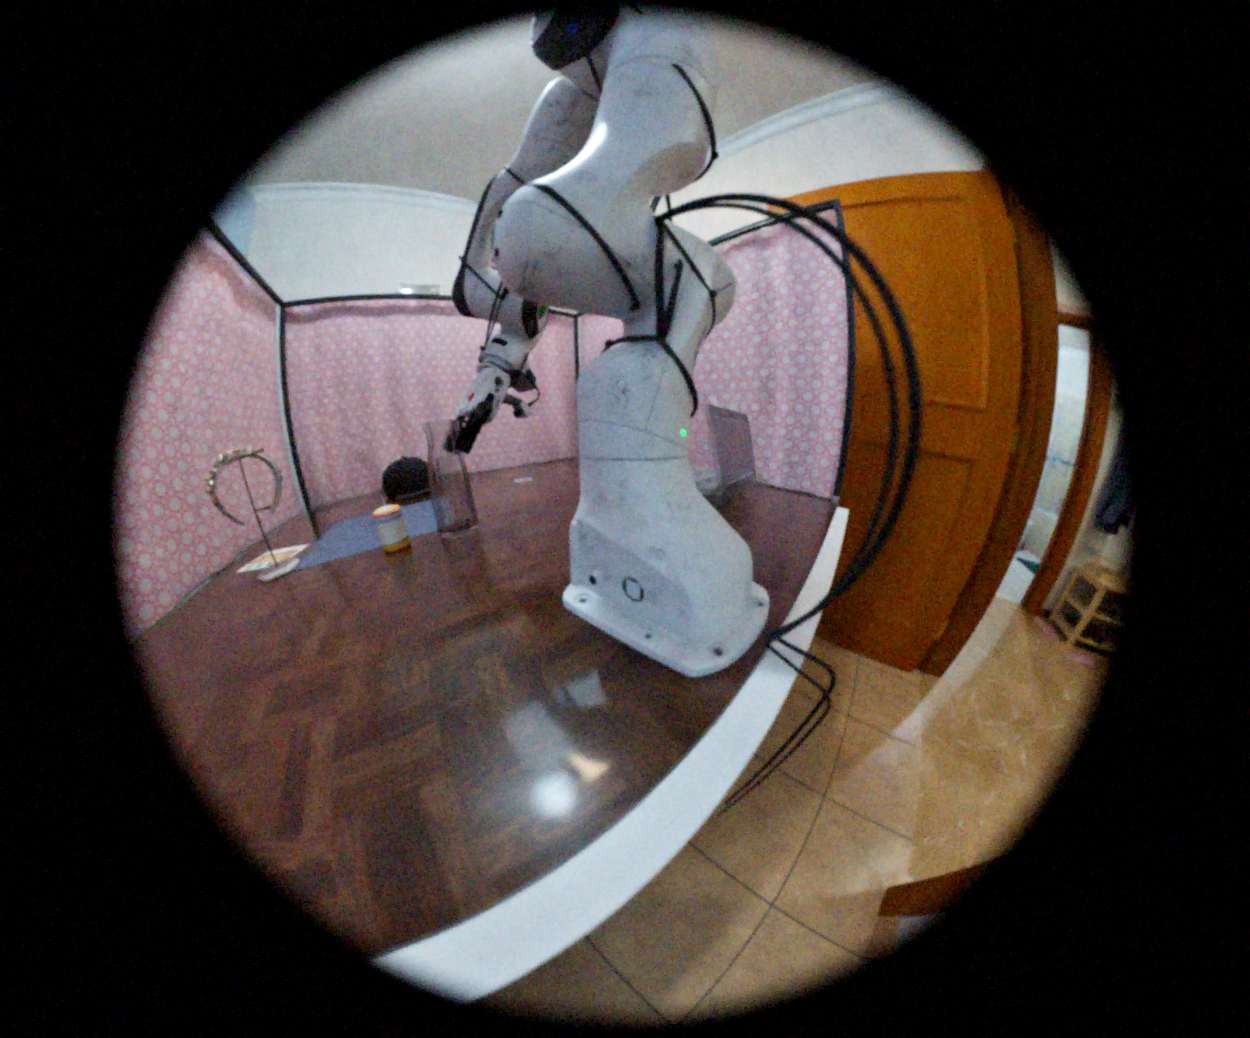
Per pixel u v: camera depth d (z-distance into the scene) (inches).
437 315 31.26
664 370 7.04
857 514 30.70
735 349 27.38
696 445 35.24
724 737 4.63
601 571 8.80
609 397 7.30
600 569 8.80
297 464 22.13
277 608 6.58
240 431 11.28
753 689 5.78
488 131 17.25
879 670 28.22
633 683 6.25
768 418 27.25
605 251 5.16
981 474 15.95
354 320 22.70
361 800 2.22
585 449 8.53
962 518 18.69
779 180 21.85
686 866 11.91
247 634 4.55
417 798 2.75
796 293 19.31
